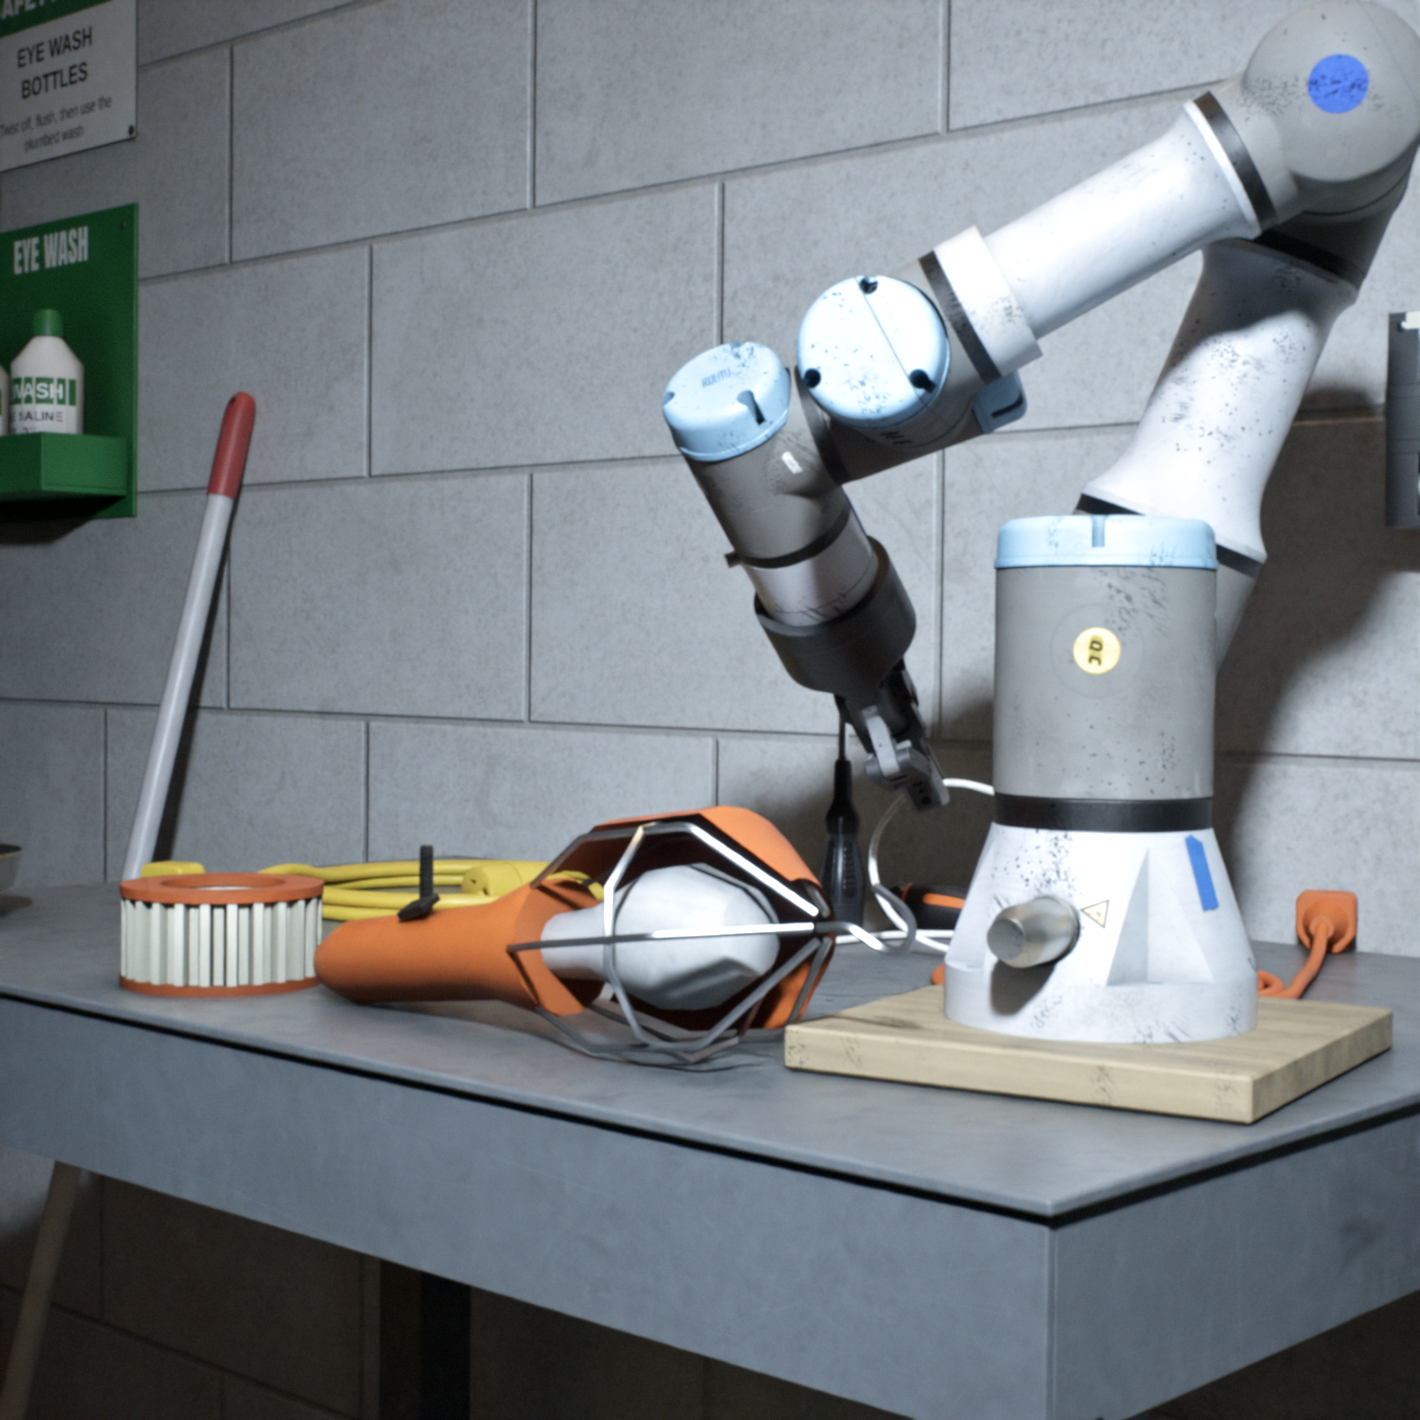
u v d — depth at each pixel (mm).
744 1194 790
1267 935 1356
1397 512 1245
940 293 946
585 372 1750
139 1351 2184
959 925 942
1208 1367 777
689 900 901
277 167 2015
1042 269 942
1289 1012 956
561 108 1765
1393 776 1300
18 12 2307
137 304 2167
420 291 1883
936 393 951
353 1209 939
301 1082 962
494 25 1817
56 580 2271
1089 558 892
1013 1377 713
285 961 1098
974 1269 723
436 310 1869
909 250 1534
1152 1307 750
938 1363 733
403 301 1898
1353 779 1317
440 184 1864
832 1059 897
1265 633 1354
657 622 1700
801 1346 773
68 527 2255
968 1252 724
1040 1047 865
